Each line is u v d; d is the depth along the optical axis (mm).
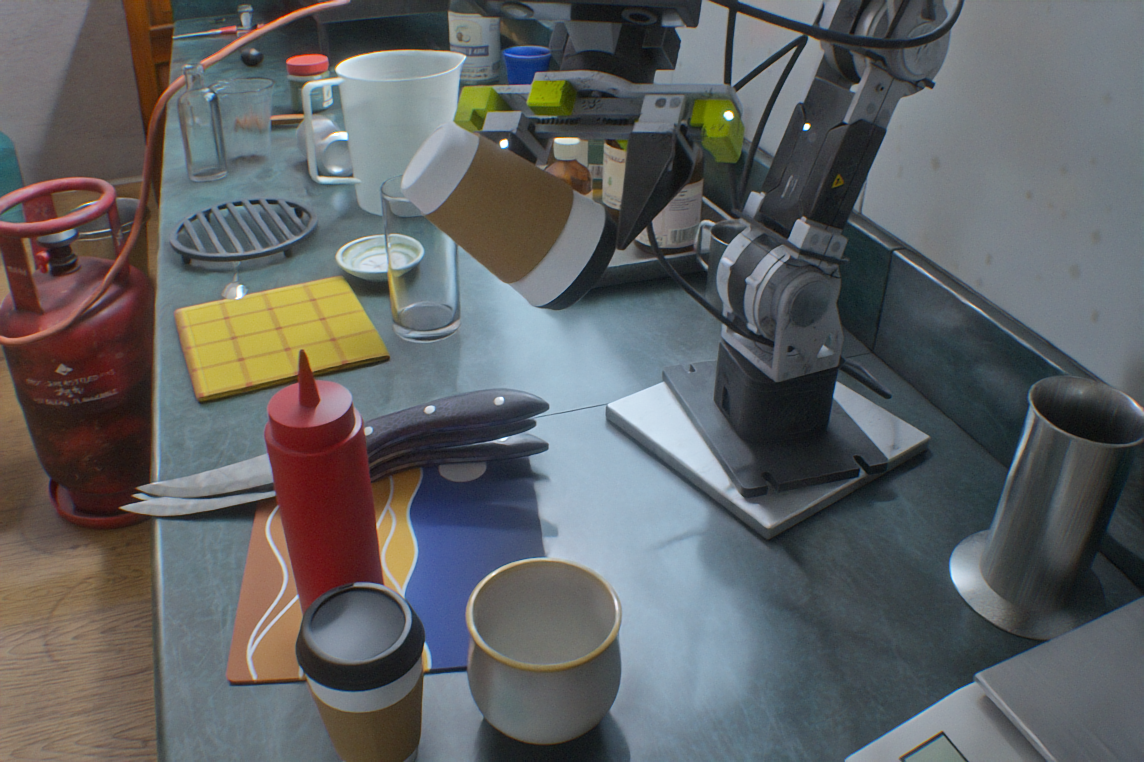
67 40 3207
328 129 1309
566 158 1067
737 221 1012
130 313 1727
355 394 852
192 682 571
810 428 772
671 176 512
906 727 513
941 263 841
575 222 491
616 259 1096
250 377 857
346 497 527
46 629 1639
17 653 1584
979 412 800
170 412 820
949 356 825
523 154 545
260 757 528
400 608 490
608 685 519
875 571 674
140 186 3514
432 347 924
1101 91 635
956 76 774
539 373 888
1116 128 629
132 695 1529
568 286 498
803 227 677
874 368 910
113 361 1721
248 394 847
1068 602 628
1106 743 469
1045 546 602
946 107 794
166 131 1501
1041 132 698
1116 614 550
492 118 544
